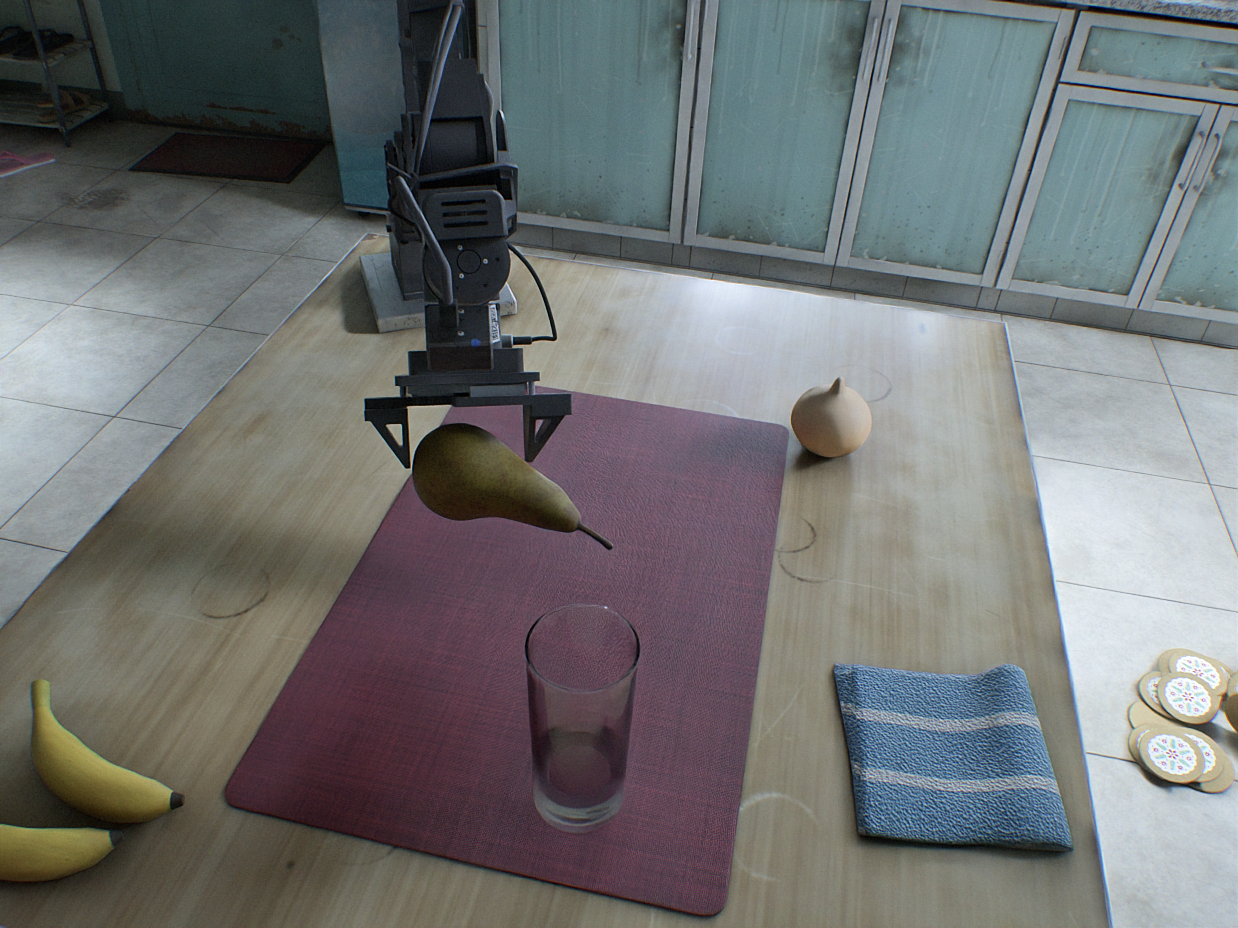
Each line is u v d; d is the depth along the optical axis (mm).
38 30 3221
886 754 663
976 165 2420
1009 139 2364
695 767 657
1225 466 2179
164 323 2456
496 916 574
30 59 3131
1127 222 2424
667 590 783
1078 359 2504
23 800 616
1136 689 1674
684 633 749
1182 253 2441
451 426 748
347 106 2704
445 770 647
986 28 2224
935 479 909
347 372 1004
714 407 983
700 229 2685
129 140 3371
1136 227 2427
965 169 2432
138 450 2063
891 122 2401
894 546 836
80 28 3323
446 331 626
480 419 949
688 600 776
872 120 2403
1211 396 2399
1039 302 2621
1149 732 1576
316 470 882
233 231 2861
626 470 898
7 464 2009
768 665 730
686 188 2637
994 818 625
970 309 2678
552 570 795
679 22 2361
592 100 2526
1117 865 1416
